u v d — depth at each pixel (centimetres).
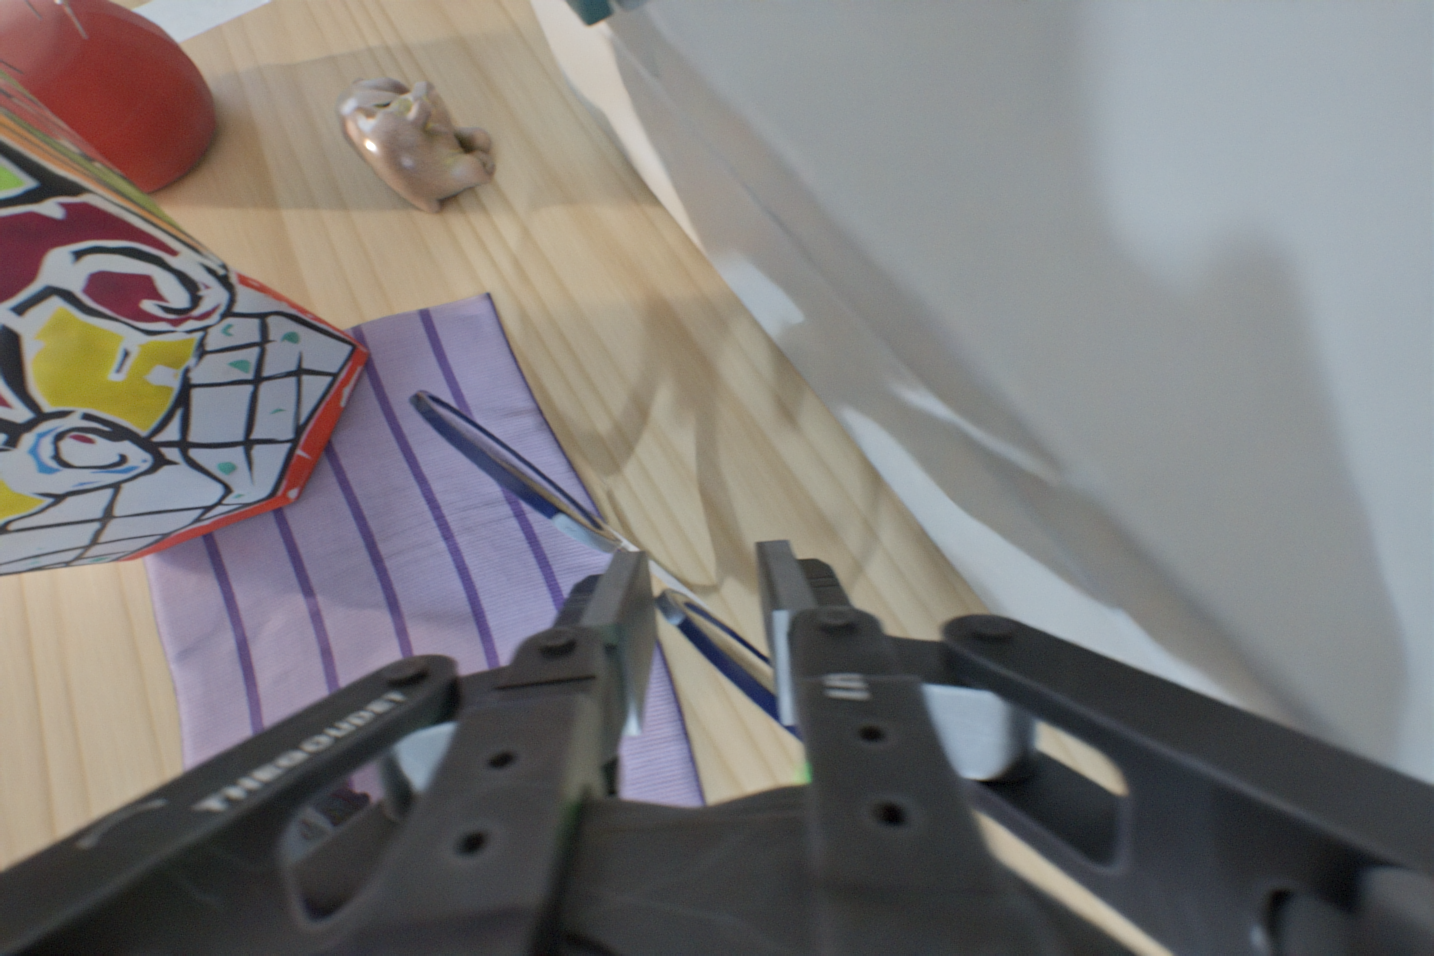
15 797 16.3
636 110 14.1
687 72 9.9
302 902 6.5
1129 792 5.7
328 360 16.6
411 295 19.2
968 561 12.8
